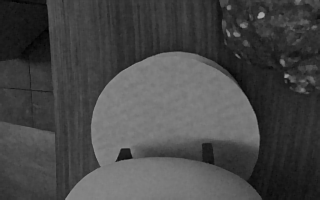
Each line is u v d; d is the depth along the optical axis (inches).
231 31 3.76
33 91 50.20
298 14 2.53
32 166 51.95
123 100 4.76
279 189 3.57
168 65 4.07
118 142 4.93
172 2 4.86
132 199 2.37
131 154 4.35
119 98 4.81
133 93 4.60
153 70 4.27
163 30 5.09
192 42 4.69
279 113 3.58
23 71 51.28
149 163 2.83
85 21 6.41
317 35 2.43
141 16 5.39
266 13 2.96
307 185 3.16
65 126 7.31
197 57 4.58
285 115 3.50
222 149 3.53
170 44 5.03
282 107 3.54
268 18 2.97
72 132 7.17
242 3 3.36
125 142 4.82
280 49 3.03
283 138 3.54
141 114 4.53
